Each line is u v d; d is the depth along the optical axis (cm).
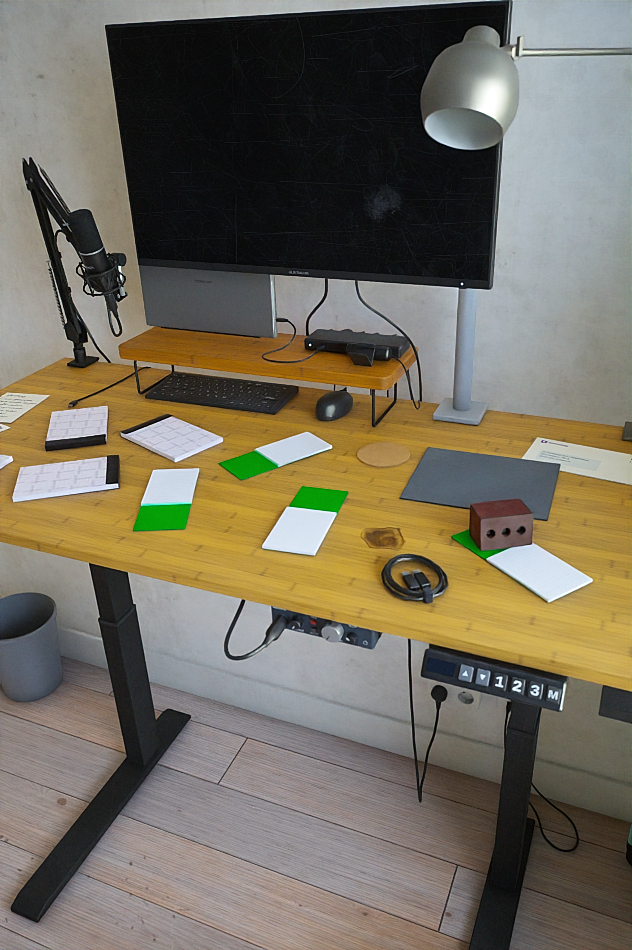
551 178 141.5
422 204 132.0
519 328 155.9
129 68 141.5
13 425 157.8
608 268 144.5
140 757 215.2
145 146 147.1
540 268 149.2
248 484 132.5
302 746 225.7
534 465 133.8
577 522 118.2
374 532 117.7
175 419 155.0
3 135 182.7
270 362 152.4
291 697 228.5
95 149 175.0
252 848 197.2
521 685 92.7
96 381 178.0
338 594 104.6
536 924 177.5
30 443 150.0
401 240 136.2
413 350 156.2
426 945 174.2
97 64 165.7
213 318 165.5
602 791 198.7
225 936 177.7
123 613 196.1
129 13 158.2
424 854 194.0
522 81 136.4
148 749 217.2
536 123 138.5
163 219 152.6
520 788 165.2
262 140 137.9
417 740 216.3
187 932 178.8
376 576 107.9
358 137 131.2
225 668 236.3
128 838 201.0
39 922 182.1
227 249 150.1
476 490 127.2
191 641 236.8
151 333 171.7
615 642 94.3
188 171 146.0
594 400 156.5
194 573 110.1
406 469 135.2
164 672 246.3
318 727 229.7
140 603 238.2
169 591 230.7
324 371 147.5
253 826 202.8
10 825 205.7
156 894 187.2
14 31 169.8
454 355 163.7
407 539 115.8
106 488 132.2
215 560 112.7
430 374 167.7
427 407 158.3
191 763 221.7
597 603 100.9
